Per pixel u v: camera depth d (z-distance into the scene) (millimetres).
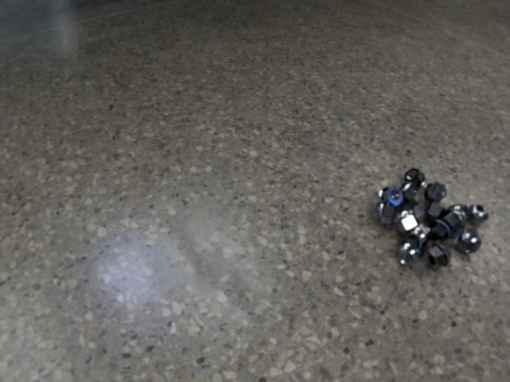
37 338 273
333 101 546
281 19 811
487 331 284
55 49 683
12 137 468
